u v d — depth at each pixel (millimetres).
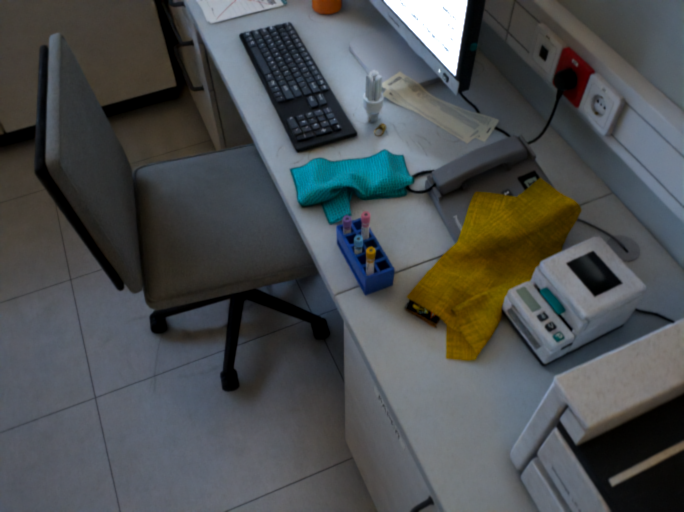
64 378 1805
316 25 1558
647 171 1051
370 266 1028
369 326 1039
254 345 1867
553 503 794
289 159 1274
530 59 1234
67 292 1985
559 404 702
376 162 1250
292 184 1233
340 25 1557
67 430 1711
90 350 1860
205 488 1616
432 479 888
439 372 988
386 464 1211
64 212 1176
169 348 1863
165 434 1704
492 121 1327
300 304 1953
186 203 1591
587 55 1095
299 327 1903
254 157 1686
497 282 1087
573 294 929
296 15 1585
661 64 1003
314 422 1723
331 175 1232
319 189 1170
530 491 852
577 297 925
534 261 1114
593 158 1242
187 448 1680
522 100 1381
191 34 1848
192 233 1523
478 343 1003
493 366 994
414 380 980
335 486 1618
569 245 1138
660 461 686
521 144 1154
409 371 990
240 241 1509
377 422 1158
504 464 900
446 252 1114
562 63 1147
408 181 1204
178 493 1609
